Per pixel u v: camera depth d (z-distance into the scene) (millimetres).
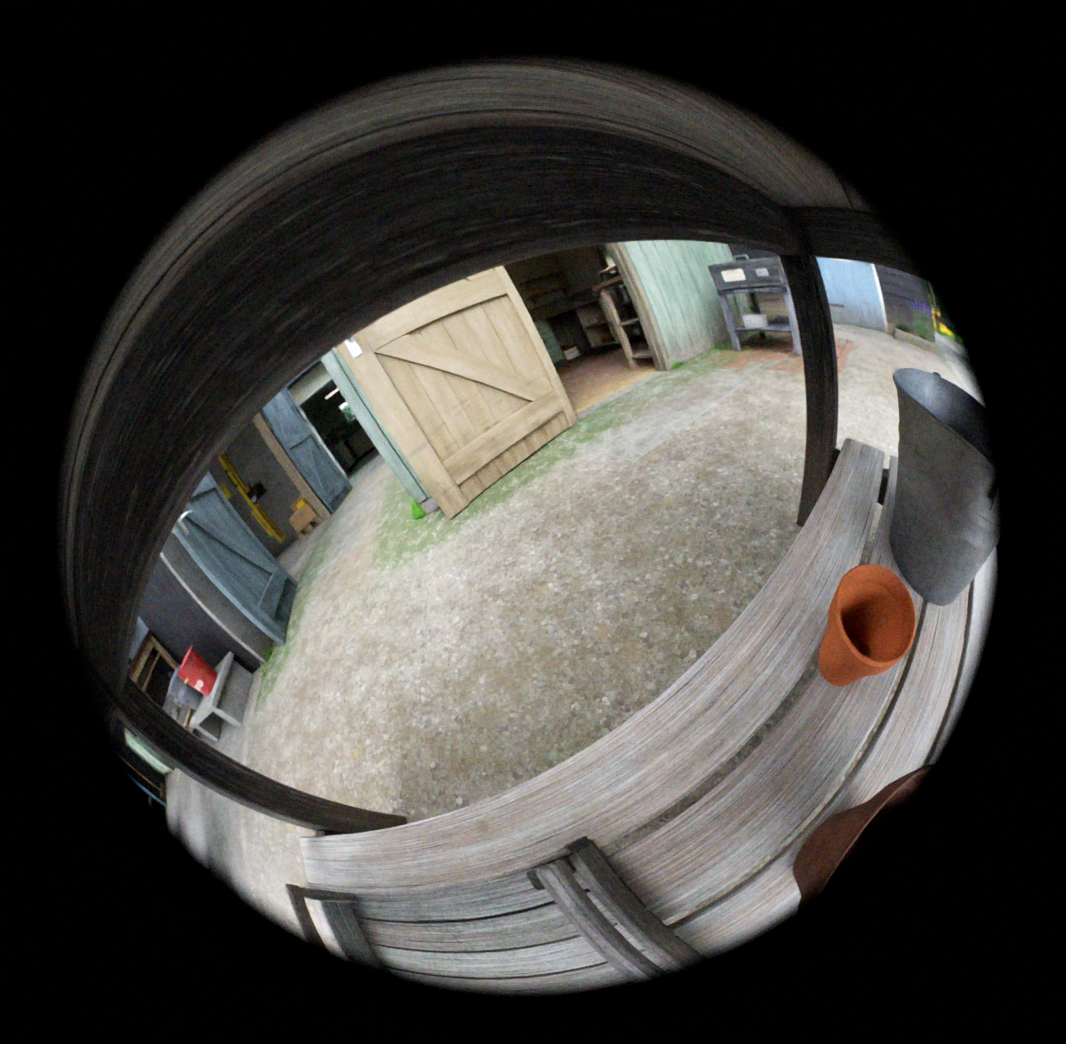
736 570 571
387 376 1083
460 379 1292
